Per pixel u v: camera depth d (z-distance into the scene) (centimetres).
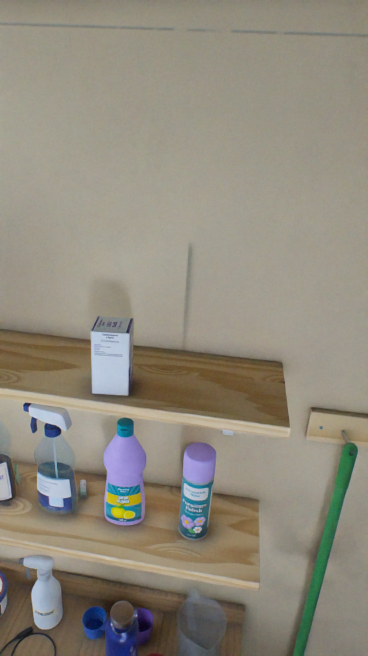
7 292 94.5
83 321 94.3
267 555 111.9
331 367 89.8
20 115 80.3
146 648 113.9
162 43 72.6
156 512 99.9
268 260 83.5
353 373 89.6
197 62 72.9
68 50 75.1
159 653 113.0
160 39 72.5
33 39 75.3
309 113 73.3
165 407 74.3
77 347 91.9
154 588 123.0
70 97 77.9
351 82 70.7
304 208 79.1
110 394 76.9
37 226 87.9
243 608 118.7
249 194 79.6
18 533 92.7
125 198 83.2
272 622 121.1
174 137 77.8
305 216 79.6
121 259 87.8
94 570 123.9
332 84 71.2
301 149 75.5
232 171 78.5
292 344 89.2
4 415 107.4
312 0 67.5
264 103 73.7
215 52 72.0
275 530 108.3
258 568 88.3
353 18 67.5
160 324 91.9
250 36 70.4
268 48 70.7
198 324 90.6
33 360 86.0
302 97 72.6
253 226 81.6
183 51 72.6
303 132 74.5
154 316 91.4
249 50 71.2
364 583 110.6
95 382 76.0
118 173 81.6
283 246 82.1
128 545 91.6
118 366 74.6
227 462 102.6
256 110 74.3
